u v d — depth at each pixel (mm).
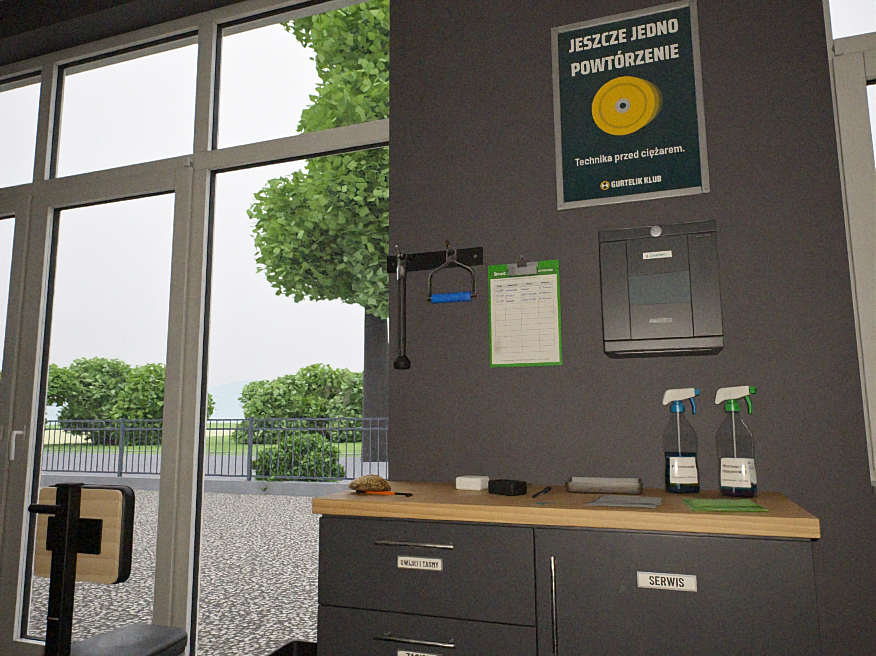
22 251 2950
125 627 1916
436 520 1529
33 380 2821
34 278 2901
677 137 1870
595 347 1878
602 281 1671
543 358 1915
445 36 2183
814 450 1656
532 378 1929
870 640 1563
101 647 1747
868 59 1858
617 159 1922
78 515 1668
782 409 1693
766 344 1726
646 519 1342
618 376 1845
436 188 2120
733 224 1793
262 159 2582
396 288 2122
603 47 1982
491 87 2100
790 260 1732
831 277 1694
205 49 2757
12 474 2817
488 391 1970
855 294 1804
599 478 1784
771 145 1786
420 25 2223
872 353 1760
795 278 1723
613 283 1660
